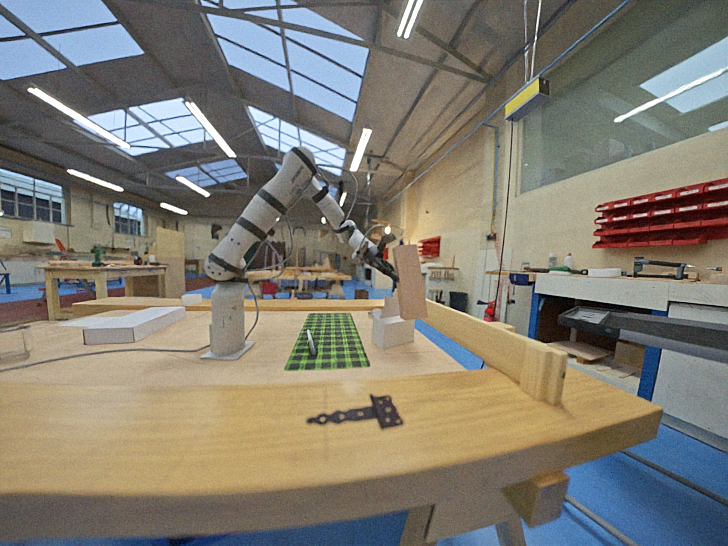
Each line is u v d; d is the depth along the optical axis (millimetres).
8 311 2295
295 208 11336
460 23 2227
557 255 1903
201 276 8705
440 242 3923
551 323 1650
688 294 809
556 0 1754
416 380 413
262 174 9765
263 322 856
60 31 2742
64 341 545
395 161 5488
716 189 926
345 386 388
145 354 516
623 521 521
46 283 1887
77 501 169
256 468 219
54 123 4075
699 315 783
